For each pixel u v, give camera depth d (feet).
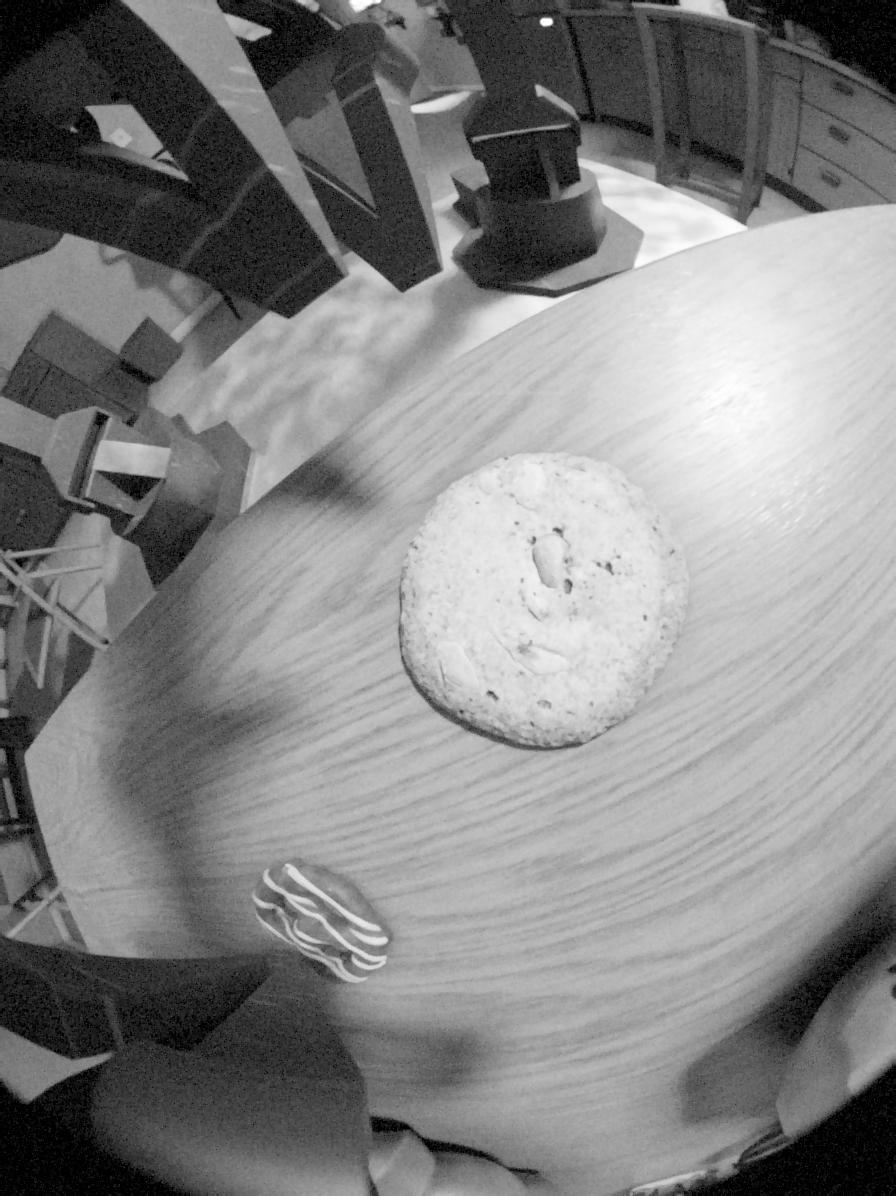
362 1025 0.241
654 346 0.297
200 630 0.410
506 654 0.266
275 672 0.360
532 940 0.228
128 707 0.444
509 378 0.341
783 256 0.254
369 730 0.315
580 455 0.303
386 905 0.274
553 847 0.245
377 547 0.349
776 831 0.185
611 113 3.368
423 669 0.294
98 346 4.795
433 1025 0.223
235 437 1.278
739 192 2.648
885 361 0.194
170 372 5.682
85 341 4.461
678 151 3.133
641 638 0.241
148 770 0.407
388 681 0.319
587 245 0.909
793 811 0.184
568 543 0.271
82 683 0.514
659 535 0.253
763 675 0.220
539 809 0.256
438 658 0.286
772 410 0.248
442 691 0.285
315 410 1.195
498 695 0.265
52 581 2.937
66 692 5.001
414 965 0.250
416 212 0.179
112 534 1.576
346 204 0.184
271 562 0.390
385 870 0.282
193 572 0.435
